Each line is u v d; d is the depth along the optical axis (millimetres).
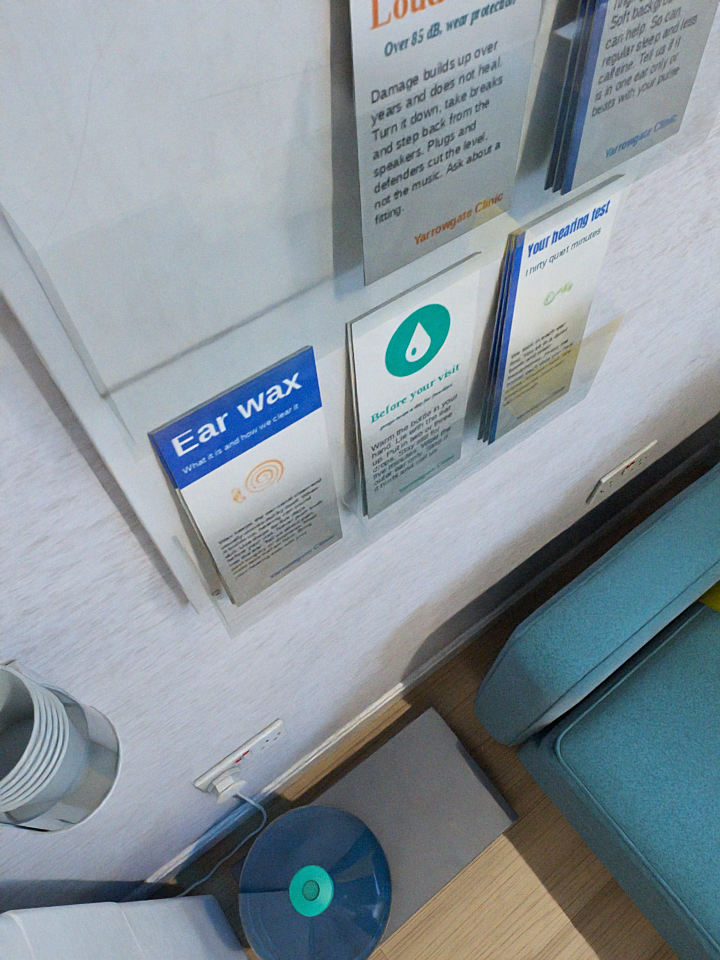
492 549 1069
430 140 301
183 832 1143
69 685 515
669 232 609
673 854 952
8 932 513
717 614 1133
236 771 985
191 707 722
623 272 609
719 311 900
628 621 949
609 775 1003
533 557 1340
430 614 1126
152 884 1230
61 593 422
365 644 997
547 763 1055
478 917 1273
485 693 1173
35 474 335
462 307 437
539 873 1309
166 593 507
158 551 457
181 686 660
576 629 941
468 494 791
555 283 484
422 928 1264
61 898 953
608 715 1050
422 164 307
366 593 820
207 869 1313
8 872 735
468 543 951
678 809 975
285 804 1371
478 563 1078
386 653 1130
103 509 388
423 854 1252
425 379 466
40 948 543
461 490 765
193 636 593
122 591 465
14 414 301
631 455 1217
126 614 492
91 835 827
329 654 913
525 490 937
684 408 1216
